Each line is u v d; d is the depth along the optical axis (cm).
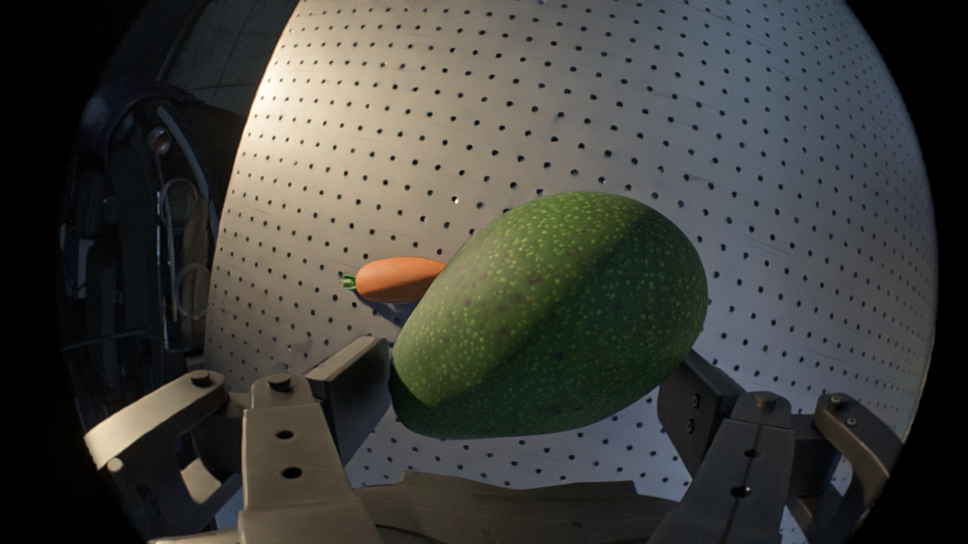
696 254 8.6
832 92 29.2
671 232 8.3
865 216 29.0
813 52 29.3
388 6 39.3
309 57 41.5
